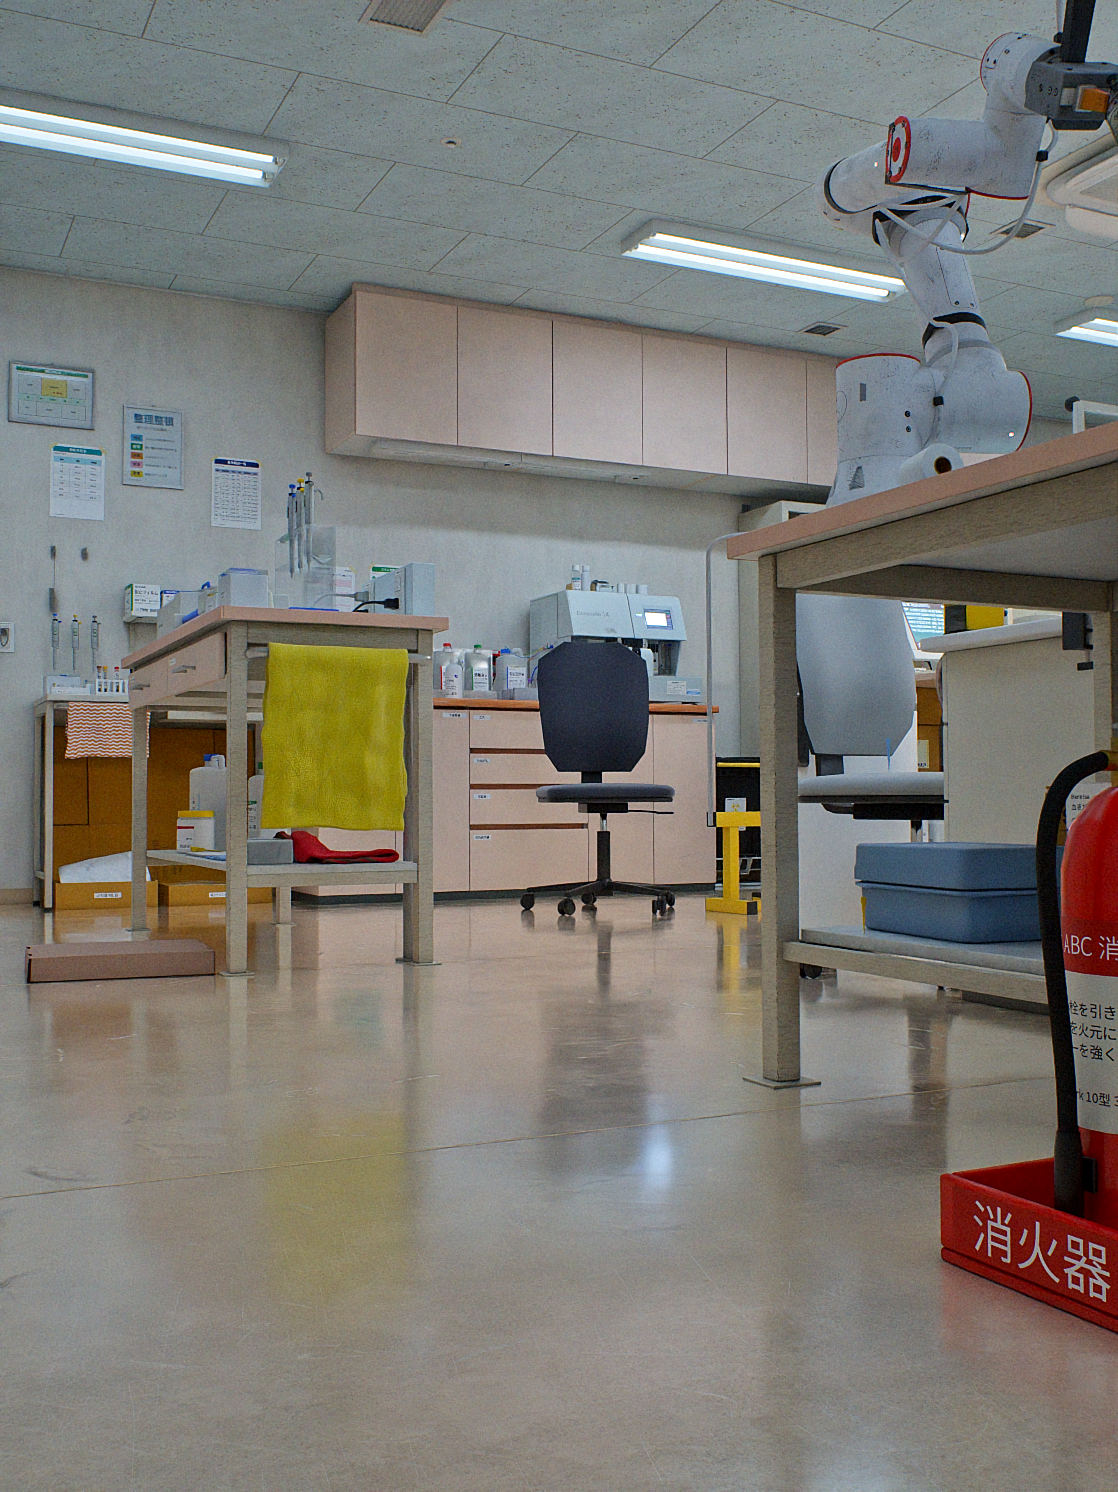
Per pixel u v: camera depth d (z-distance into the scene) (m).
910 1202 1.446
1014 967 1.682
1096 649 2.372
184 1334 1.095
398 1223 1.383
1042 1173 1.303
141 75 4.261
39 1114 1.869
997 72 1.802
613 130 4.634
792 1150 1.663
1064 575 2.290
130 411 5.965
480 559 6.631
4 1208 1.436
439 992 3.045
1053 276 5.947
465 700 5.883
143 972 3.316
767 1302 1.160
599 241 5.561
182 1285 1.206
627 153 4.800
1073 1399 0.968
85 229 5.412
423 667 3.577
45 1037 2.480
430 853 3.569
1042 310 6.364
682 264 5.674
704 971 3.395
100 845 5.752
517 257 5.722
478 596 6.621
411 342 6.048
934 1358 1.041
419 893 3.554
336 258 5.722
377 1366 1.032
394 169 4.914
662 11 3.929
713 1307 1.150
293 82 4.310
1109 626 2.348
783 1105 1.908
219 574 6.111
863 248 5.640
